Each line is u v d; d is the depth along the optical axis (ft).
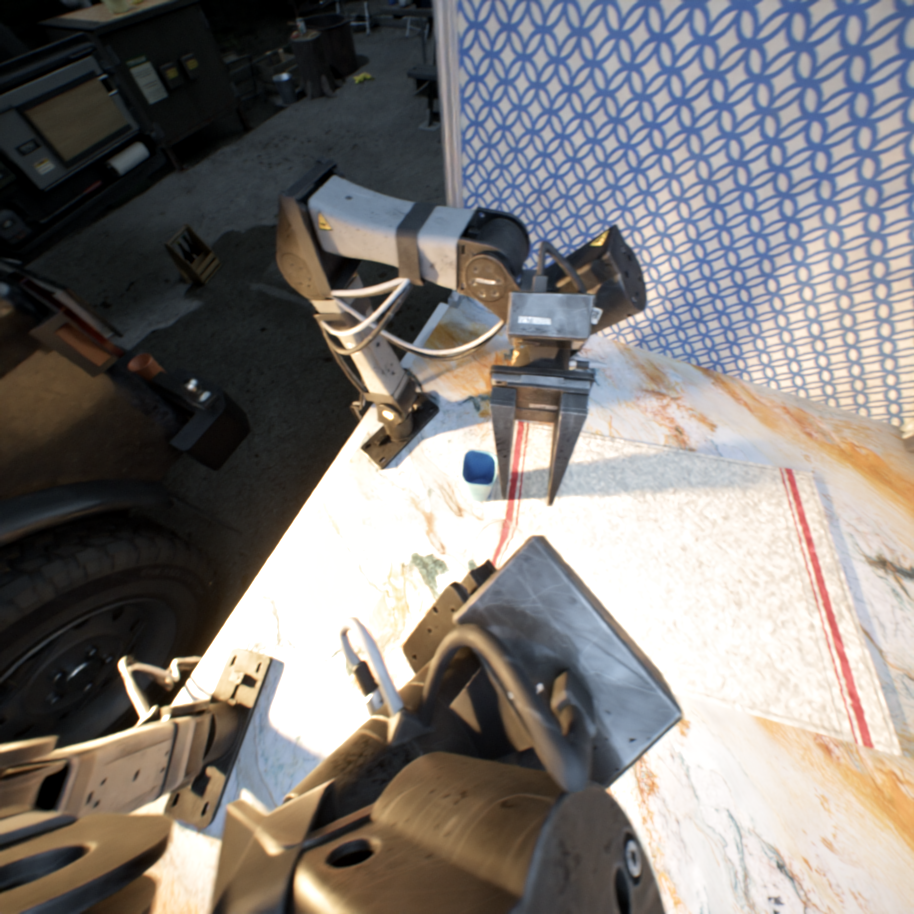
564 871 0.205
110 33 9.030
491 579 0.412
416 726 0.426
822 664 1.639
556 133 1.897
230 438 3.944
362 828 0.277
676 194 1.860
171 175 11.361
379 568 1.969
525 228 1.056
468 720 0.439
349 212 1.089
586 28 1.555
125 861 0.242
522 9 1.600
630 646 0.354
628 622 1.764
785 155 1.572
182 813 1.478
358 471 2.280
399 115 12.897
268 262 8.676
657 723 0.323
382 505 2.155
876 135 1.416
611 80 1.644
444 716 0.452
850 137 1.450
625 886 0.238
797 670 1.633
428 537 2.043
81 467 3.006
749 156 1.627
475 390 2.564
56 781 0.794
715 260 2.011
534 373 1.025
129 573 3.210
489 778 0.271
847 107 1.396
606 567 1.899
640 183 1.896
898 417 2.208
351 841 0.261
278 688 1.710
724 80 1.488
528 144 1.996
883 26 1.230
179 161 11.291
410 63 15.771
